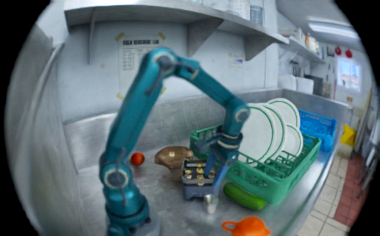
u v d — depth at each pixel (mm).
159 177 638
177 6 433
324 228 1015
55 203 196
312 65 2796
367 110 1736
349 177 1604
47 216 137
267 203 486
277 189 454
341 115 1046
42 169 189
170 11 550
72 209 296
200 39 741
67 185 345
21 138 101
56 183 249
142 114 288
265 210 458
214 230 405
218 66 994
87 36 529
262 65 1269
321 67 2629
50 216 148
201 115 956
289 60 1986
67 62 513
